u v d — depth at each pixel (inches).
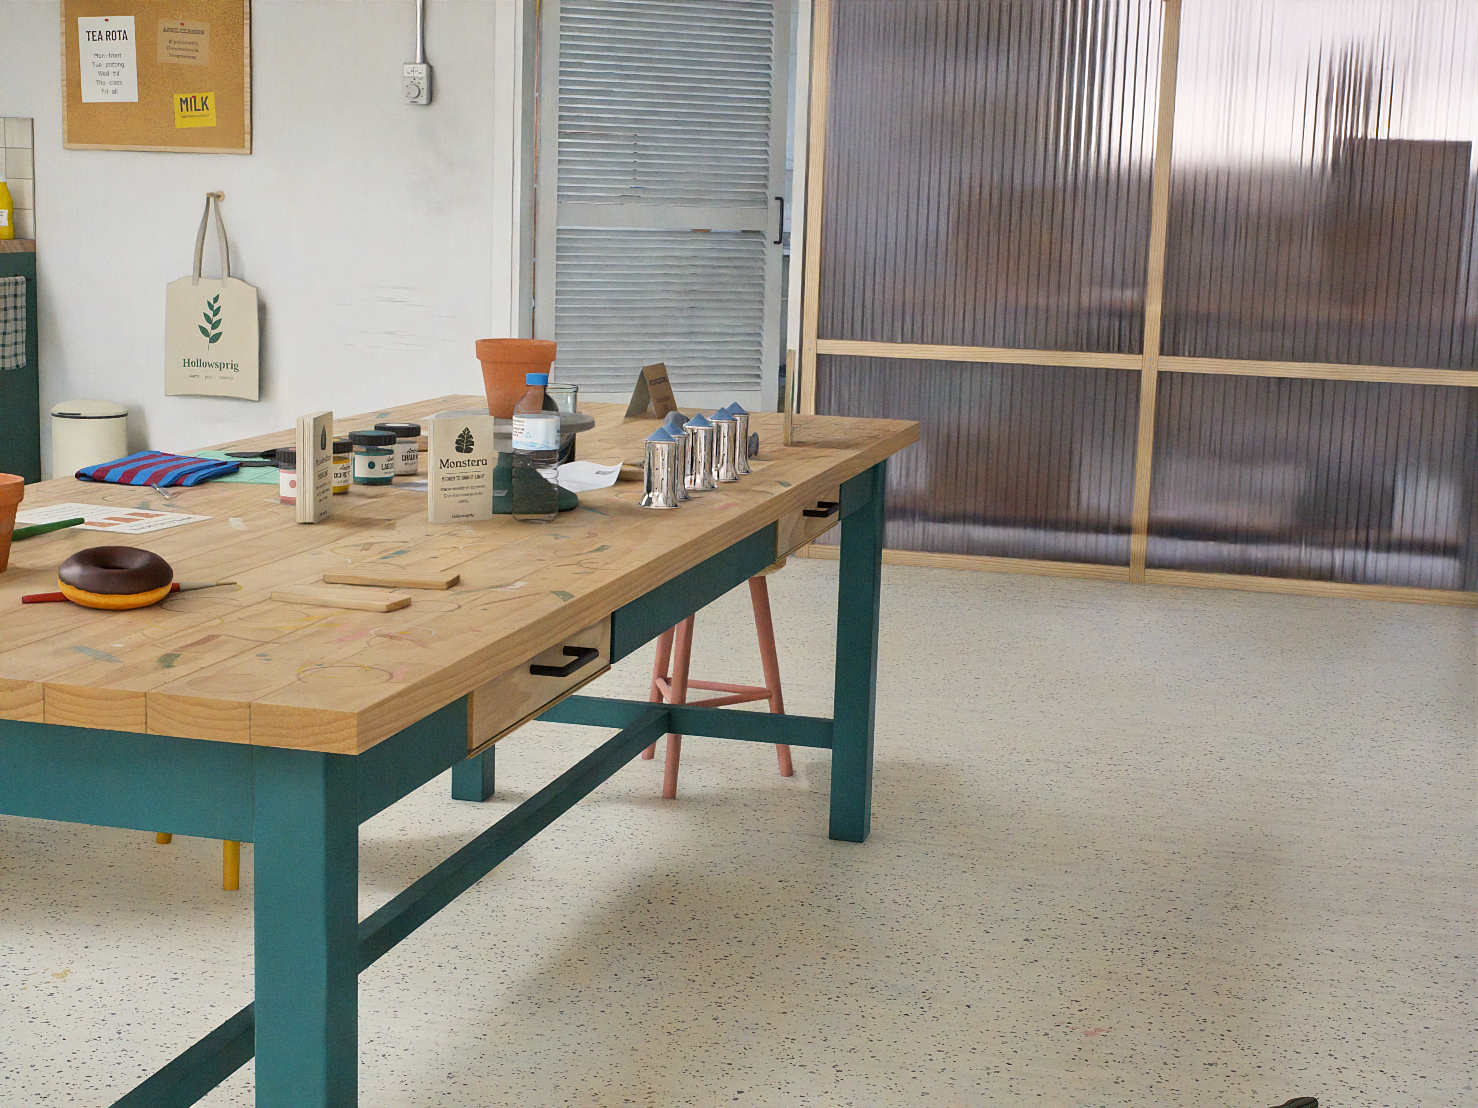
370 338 289.61
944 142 412.65
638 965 131.73
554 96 283.14
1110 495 293.43
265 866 70.32
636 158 289.45
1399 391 403.07
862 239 435.86
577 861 151.52
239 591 84.99
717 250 297.22
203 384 293.42
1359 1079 117.96
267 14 286.29
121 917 137.31
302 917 70.26
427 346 287.71
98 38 292.13
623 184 289.24
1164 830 163.43
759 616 172.25
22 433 300.29
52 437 293.05
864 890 147.19
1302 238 415.88
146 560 81.84
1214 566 282.59
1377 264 267.43
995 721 195.63
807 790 171.24
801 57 268.95
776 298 301.17
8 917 136.67
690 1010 124.80
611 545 98.53
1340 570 282.56
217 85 288.81
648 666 213.52
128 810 71.76
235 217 291.90
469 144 281.92
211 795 70.88
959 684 209.94
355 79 284.55
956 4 410.08
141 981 126.61
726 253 297.35
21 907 138.58
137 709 68.38
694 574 110.59
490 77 279.81
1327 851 159.41
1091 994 129.29
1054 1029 123.67
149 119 292.08
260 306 292.97
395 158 284.81
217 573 88.64
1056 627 239.25
